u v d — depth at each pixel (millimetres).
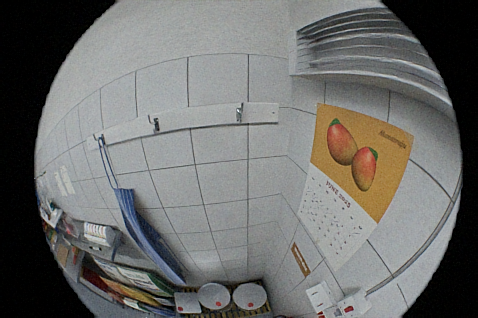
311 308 370
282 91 476
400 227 132
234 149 544
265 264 1103
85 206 443
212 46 345
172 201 585
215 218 686
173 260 788
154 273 910
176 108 422
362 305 125
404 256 96
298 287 520
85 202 435
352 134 262
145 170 489
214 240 771
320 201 407
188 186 570
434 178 63
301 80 404
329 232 359
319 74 232
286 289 663
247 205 689
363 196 243
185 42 310
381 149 188
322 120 357
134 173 479
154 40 264
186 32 288
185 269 912
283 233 709
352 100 236
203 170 554
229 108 451
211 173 568
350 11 64
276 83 457
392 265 119
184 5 203
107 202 491
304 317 399
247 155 568
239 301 843
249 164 588
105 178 439
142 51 271
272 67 424
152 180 516
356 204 264
